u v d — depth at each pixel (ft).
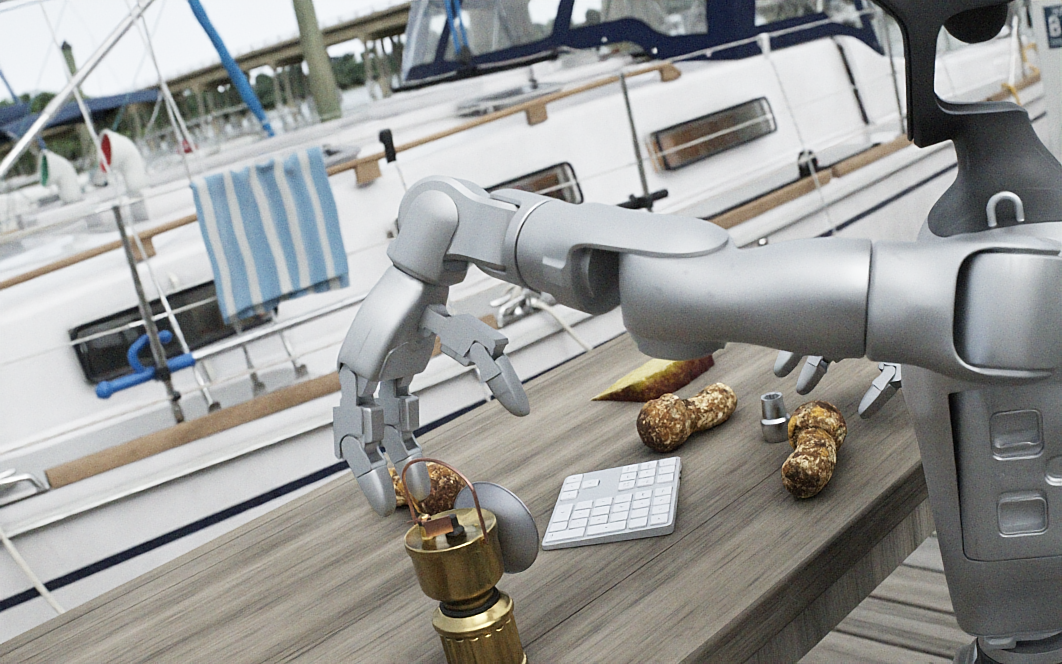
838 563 2.880
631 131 11.643
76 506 8.202
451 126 14.007
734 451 3.573
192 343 10.566
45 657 3.162
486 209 2.339
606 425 4.081
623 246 2.053
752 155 16.024
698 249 2.011
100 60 14.077
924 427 2.225
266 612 3.185
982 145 2.156
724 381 4.245
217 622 3.183
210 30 35.363
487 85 16.630
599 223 2.121
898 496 3.079
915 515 3.418
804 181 13.385
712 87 15.678
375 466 2.428
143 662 3.018
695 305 1.970
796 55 17.161
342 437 2.426
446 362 10.017
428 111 14.482
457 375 9.984
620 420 4.098
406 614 2.997
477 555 2.442
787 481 3.098
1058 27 15.340
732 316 1.953
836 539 2.868
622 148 14.324
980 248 1.801
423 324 2.450
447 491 3.520
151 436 8.579
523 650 2.643
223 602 3.311
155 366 8.791
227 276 8.995
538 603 2.897
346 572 3.343
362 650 2.849
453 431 4.406
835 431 3.265
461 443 4.249
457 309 11.499
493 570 2.479
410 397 2.623
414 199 2.409
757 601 2.652
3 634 8.014
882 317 1.855
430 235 2.374
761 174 15.428
